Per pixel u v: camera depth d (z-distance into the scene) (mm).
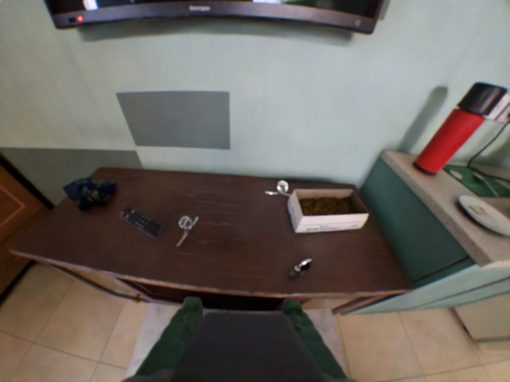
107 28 339
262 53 383
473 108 301
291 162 614
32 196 771
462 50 321
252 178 650
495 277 351
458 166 495
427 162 418
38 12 302
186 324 99
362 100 442
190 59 396
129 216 454
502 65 323
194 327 100
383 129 495
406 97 419
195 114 504
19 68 387
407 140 512
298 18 274
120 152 612
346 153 571
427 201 368
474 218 305
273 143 564
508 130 439
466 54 324
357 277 376
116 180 597
